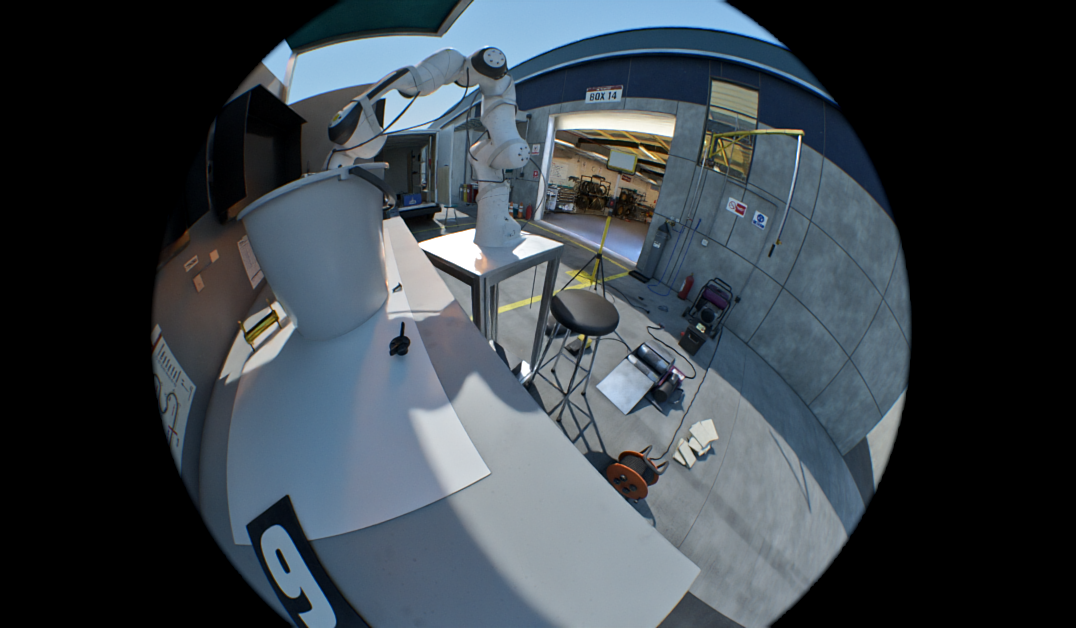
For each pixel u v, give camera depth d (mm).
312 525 69
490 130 461
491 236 704
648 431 1220
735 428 1194
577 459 189
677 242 2802
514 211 5670
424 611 51
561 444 201
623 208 9145
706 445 1038
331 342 248
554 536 128
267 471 76
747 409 1343
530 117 3908
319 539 63
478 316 643
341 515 95
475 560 104
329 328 237
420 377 238
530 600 78
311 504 86
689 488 877
